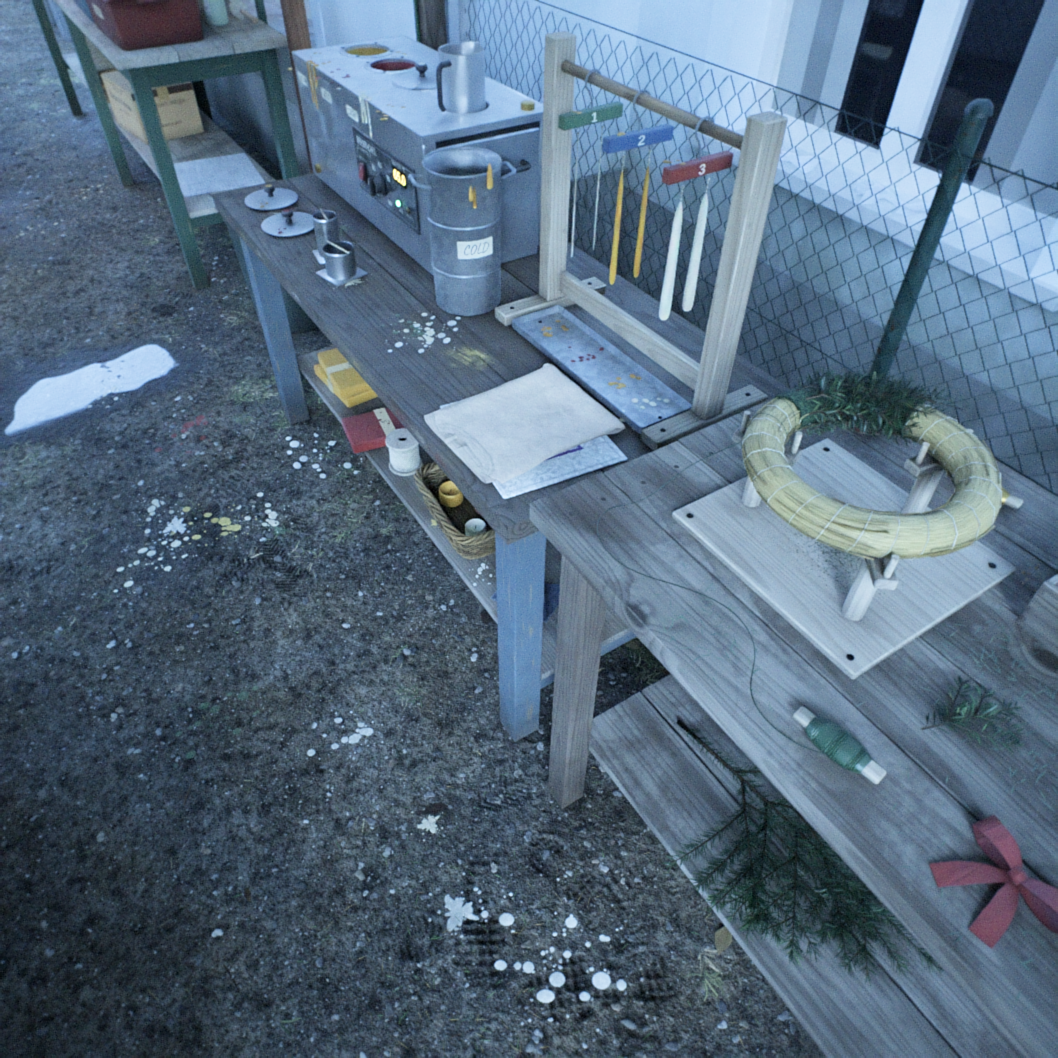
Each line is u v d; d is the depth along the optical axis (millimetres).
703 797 1464
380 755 1738
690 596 997
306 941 1467
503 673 1641
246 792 1674
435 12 2136
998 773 829
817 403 1016
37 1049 1342
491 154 1557
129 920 1490
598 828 1626
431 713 1815
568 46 1353
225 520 2257
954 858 764
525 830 1621
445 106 1669
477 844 1600
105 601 2041
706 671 916
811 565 1021
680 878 1556
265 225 1958
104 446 2488
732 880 1321
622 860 1580
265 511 2284
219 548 2179
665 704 1606
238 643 1950
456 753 1743
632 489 1140
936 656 935
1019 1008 674
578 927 1489
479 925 1490
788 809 1409
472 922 1494
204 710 1814
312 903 1515
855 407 1017
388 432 2174
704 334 1633
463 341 1606
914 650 940
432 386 1491
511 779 1701
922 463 1004
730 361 1319
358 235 1944
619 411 1416
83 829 1613
